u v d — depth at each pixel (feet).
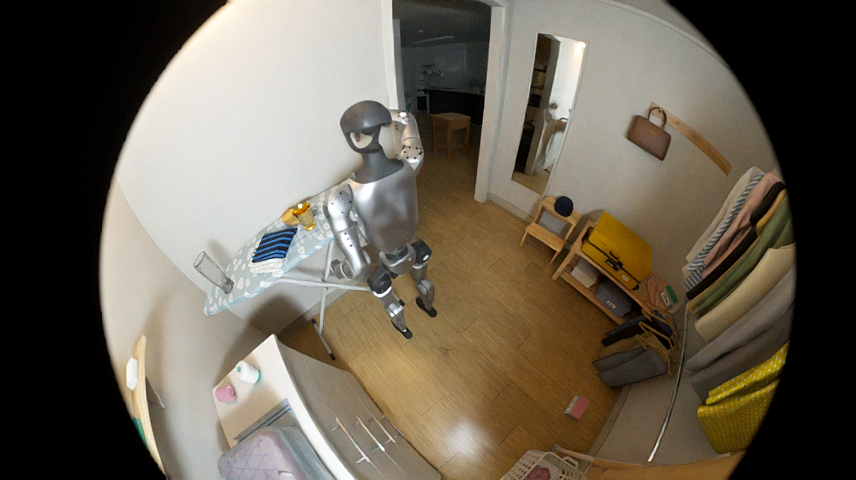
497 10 2.040
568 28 1.754
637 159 2.920
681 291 3.197
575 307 4.880
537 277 5.443
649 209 3.309
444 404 3.602
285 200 2.603
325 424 1.445
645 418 2.024
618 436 2.325
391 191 1.696
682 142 1.728
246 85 0.961
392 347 4.286
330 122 2.339
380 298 3.005
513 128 4.952
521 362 4.106
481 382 3.874
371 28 1.456
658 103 1.661
